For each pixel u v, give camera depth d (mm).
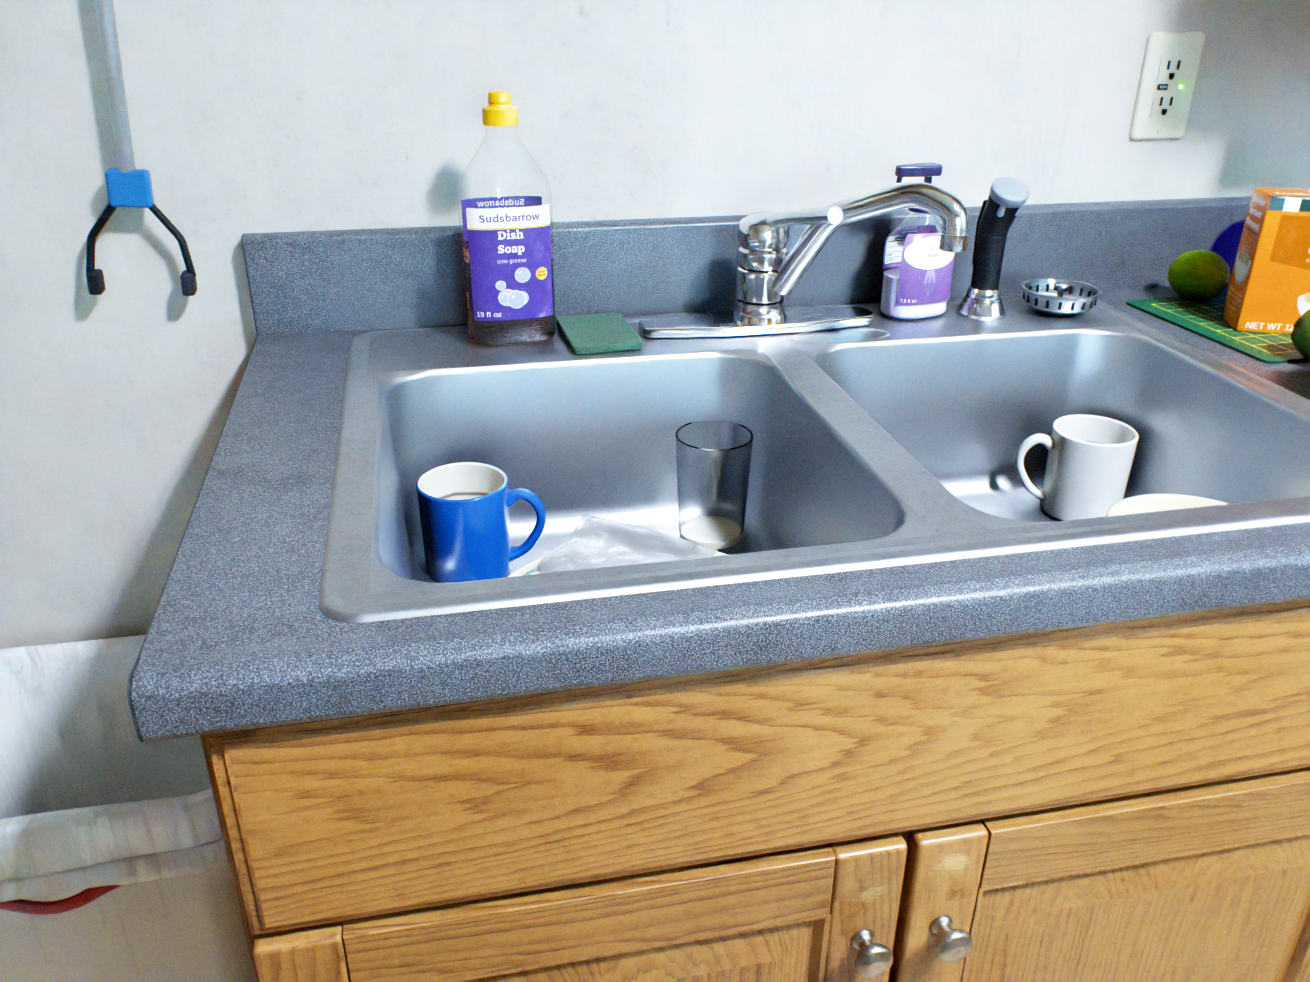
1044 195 1245
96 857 959
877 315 1177
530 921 718
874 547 706
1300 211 1074
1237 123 1258
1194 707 767
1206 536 729
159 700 571
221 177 1049
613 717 659
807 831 738
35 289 1057
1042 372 1148
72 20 966
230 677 579
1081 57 1182
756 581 670
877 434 877
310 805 639
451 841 674
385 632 615
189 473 1170
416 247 1096
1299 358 1058
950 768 741
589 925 731
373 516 739
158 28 983
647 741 673
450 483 1027
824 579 673
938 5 1125
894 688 698
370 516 739
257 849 645
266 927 672
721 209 1170
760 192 1171
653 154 1128
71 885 955
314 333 1110
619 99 1097
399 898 685
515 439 1049
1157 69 1202
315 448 847
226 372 1131
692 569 677
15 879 944
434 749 641
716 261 1171
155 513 1181
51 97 989
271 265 1073
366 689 596
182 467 1166
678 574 669
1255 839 848
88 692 1193
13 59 969
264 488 782
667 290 1174
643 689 658
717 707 673
